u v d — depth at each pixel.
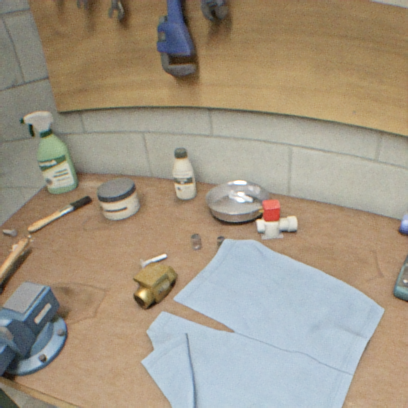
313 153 0.818
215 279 0.746
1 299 0.723
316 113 0.717
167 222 0.859
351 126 0.736
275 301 0.715
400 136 0.719
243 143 0.843
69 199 0.937
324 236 0.835
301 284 0.742
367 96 0.653
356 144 0.768
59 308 0.705
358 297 0.725
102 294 0.726
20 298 0.596
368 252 0.808
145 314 0.696
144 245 0.811
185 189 0.891
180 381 0.592
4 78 0.747
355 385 0.619
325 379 0.619
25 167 1.051
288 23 0.557
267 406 0.591
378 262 0.791
